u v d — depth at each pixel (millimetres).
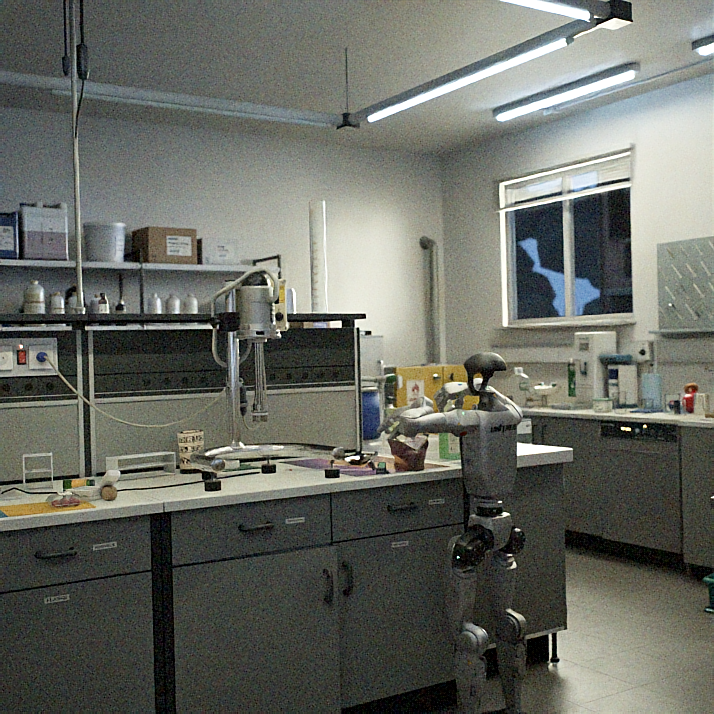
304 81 5945
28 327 5998
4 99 6181
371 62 5587
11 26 4828
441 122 7119
